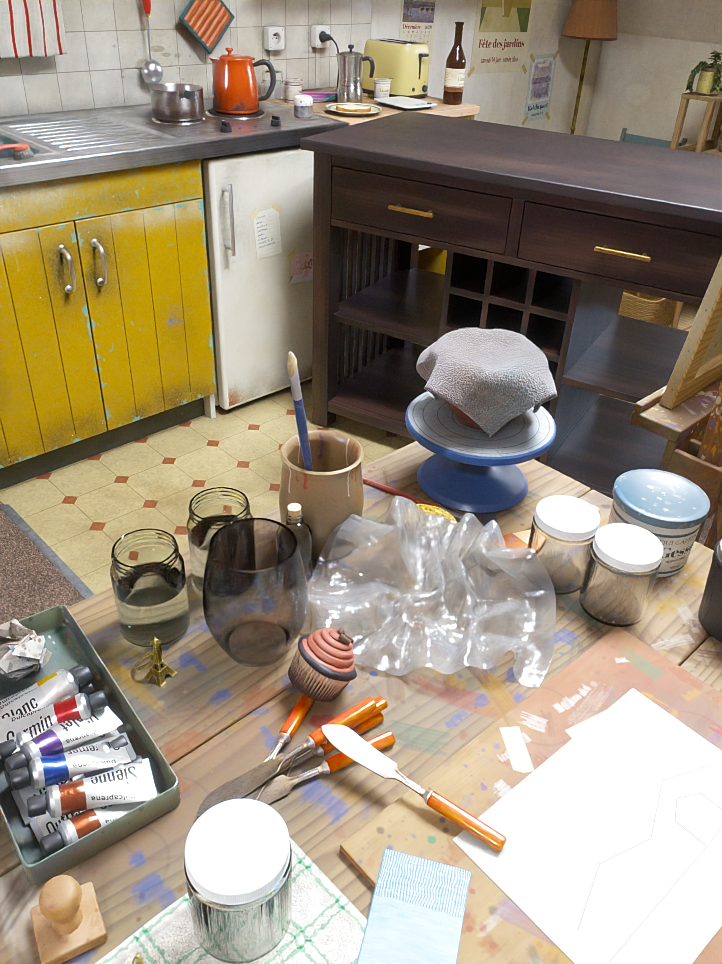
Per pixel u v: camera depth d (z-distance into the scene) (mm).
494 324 2310
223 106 2511
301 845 658
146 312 2350
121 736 710
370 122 2473
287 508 931
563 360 2175
